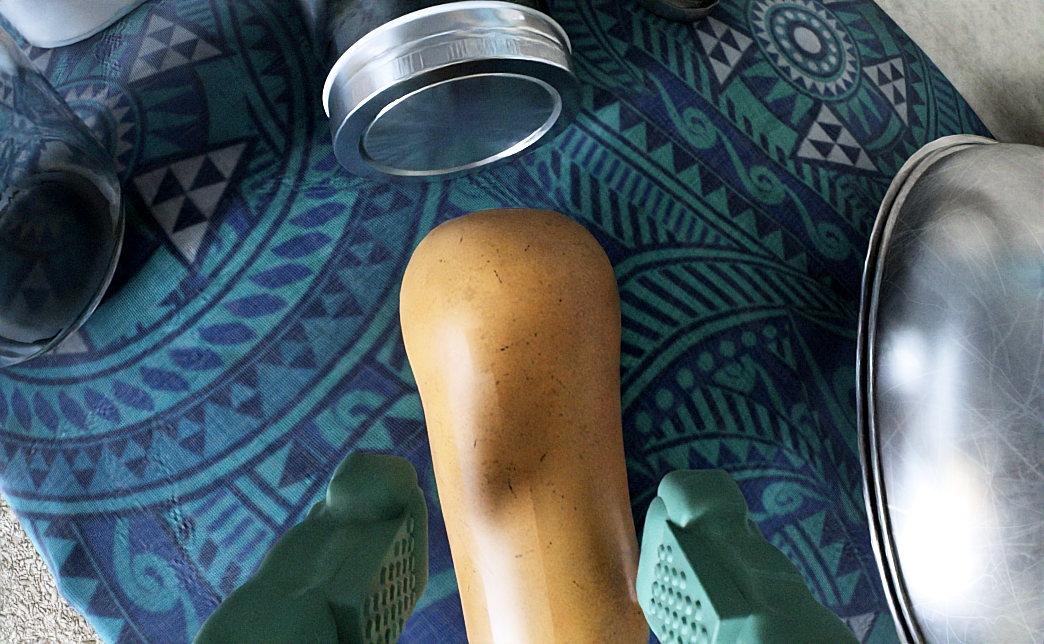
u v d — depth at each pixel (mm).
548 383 119
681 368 182
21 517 129
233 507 146
